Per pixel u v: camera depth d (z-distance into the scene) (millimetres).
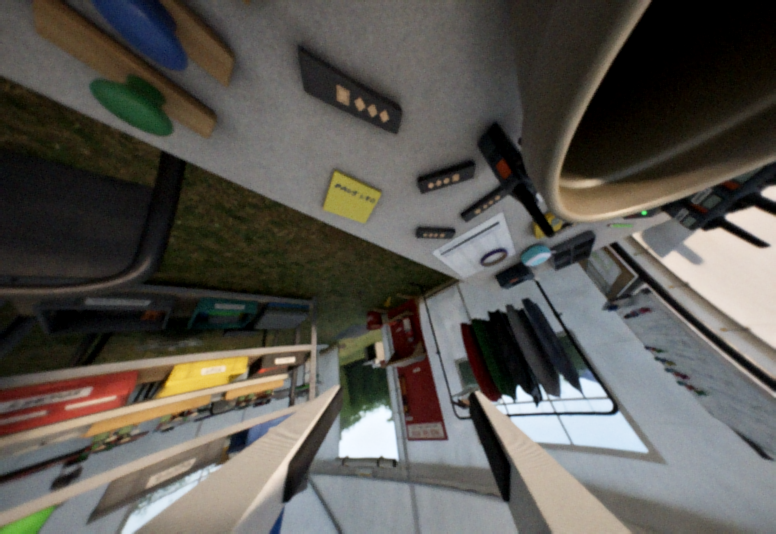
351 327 3379
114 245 349
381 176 309
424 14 195
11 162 326
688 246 1129
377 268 1849
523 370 1373
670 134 190
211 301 1511
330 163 276
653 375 1357
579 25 86
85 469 2823
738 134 178
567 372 1201
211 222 1094
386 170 302
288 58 197
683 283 1360
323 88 205
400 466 2484
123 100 170
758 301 1038
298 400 4264
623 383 1422
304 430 61
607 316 1524
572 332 1628
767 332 1135
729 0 184
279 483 52
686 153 188
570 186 189
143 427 3083
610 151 200
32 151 814
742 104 178
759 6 178
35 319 1380
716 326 1274
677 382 1214
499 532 1775
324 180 294
